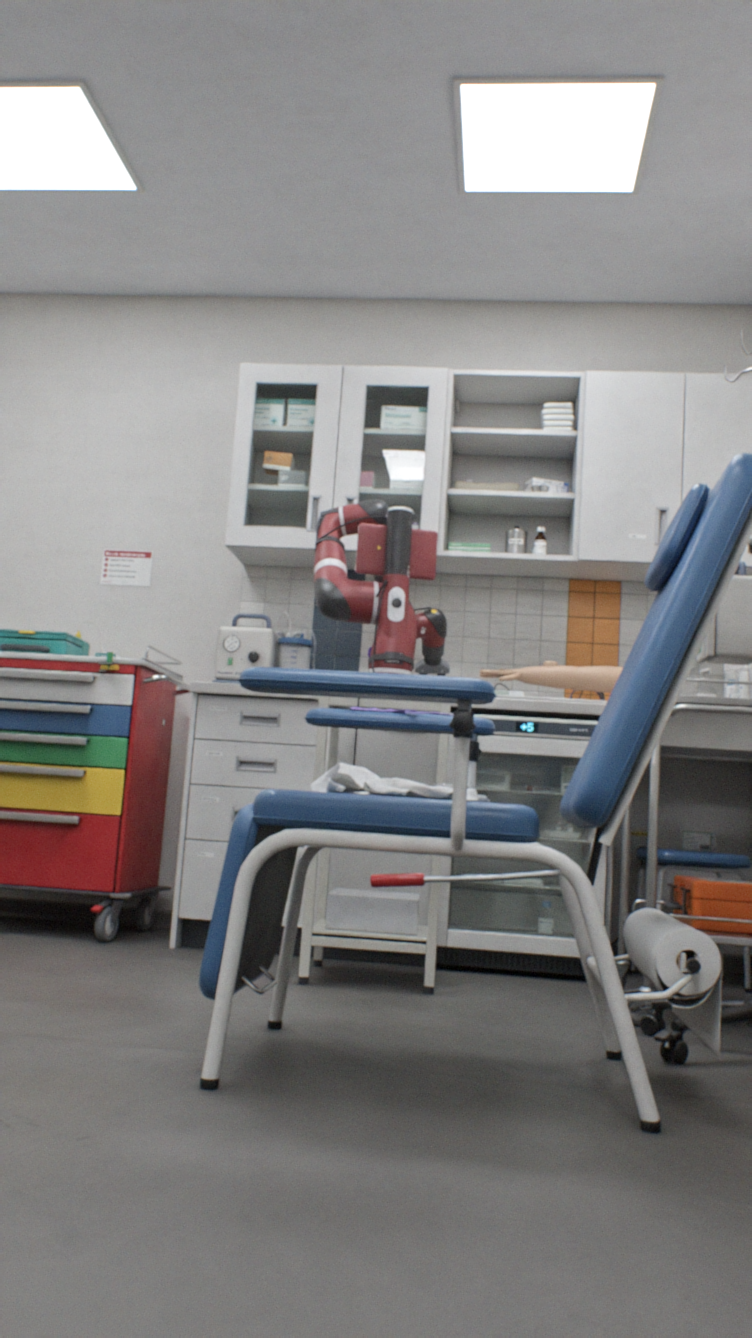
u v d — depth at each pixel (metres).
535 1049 2.457
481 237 4.113
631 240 4.063
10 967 3.113
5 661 3.990
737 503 1.995
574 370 4.520
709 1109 2.015
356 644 4.441
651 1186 1.547
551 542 4.406
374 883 1.876
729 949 4.134
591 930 1.884
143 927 4.180
